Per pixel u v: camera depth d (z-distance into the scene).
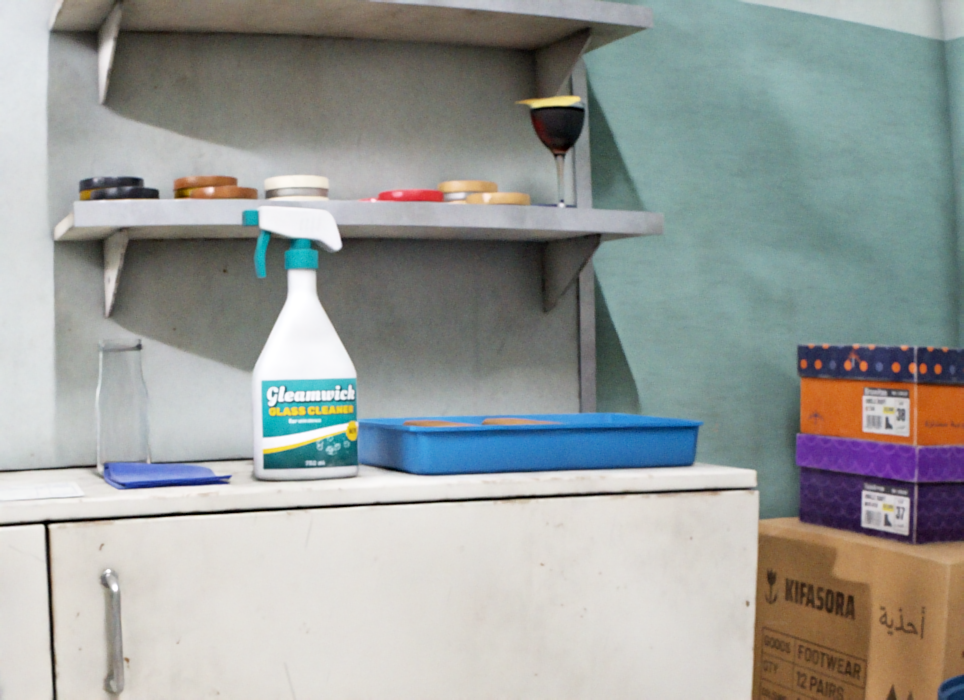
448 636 1.339
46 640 1.253
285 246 1.619
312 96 1.594
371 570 1.310
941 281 1.864
